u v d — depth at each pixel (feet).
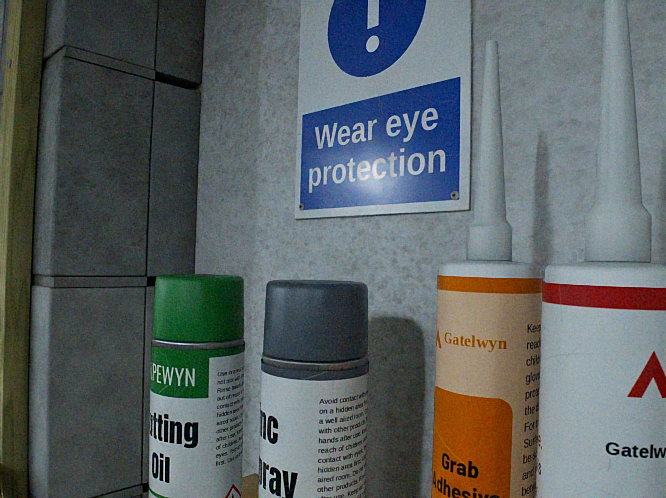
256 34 1.789
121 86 1.777
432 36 1.282
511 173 1.142
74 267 1.667
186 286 1.152
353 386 0.993
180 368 1.141
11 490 1.677
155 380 1.172
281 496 0.971
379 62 1.395
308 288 0.976
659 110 0.943
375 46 1.407
